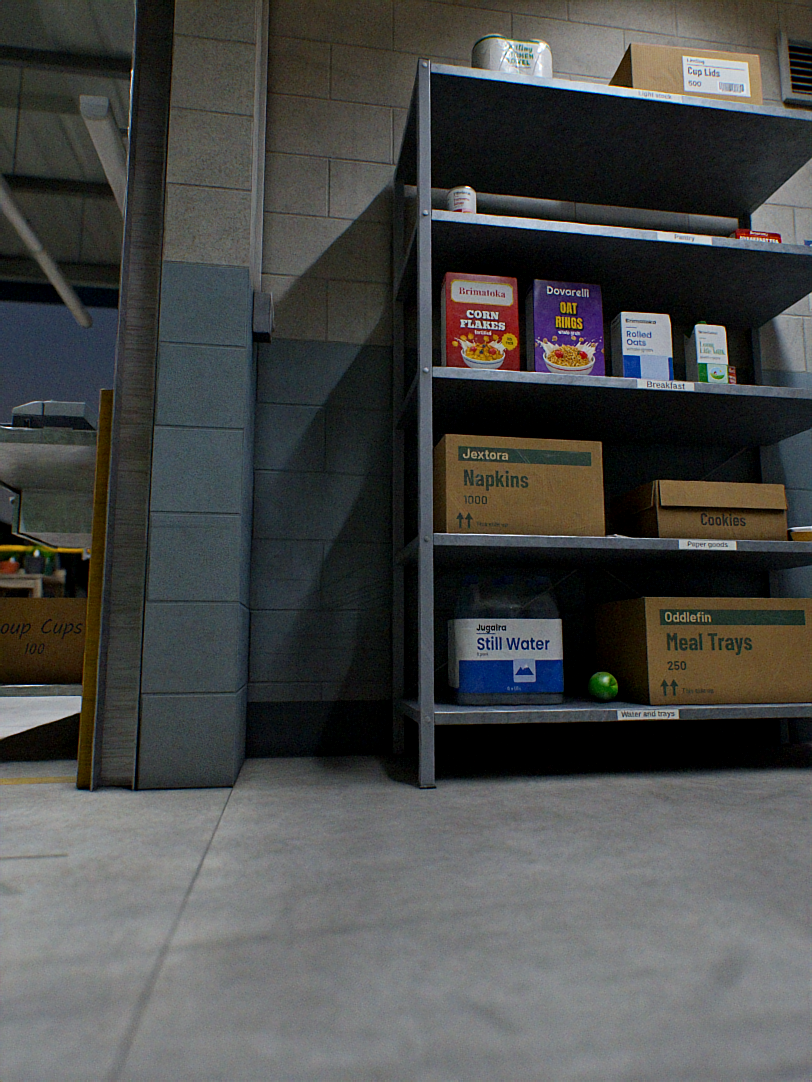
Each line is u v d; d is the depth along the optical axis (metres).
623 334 1.867
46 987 0.657
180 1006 0.622
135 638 1.630
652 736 2.139
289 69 2.248
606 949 0.735
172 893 0.902
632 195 2.284
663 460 2.271
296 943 0.752
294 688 1.992
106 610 1.597
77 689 1.922
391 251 2.219
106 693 1.604
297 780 1.636
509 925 0.798
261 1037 0.573
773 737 2.201
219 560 1.616
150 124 1.804
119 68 4.781
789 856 1.051
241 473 1.651
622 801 1.414
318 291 2.163
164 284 1.683
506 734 2.069
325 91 2.258
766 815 1.299
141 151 1.790
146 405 1.706
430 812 1.327
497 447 1.739
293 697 1.988
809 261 1.926
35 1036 0.575
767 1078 0.518
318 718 1.990
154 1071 0.528
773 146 2.059
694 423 2.038
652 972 0.684
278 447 2.078
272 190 2.183
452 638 1.787
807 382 2.396
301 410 2.104
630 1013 0.609
